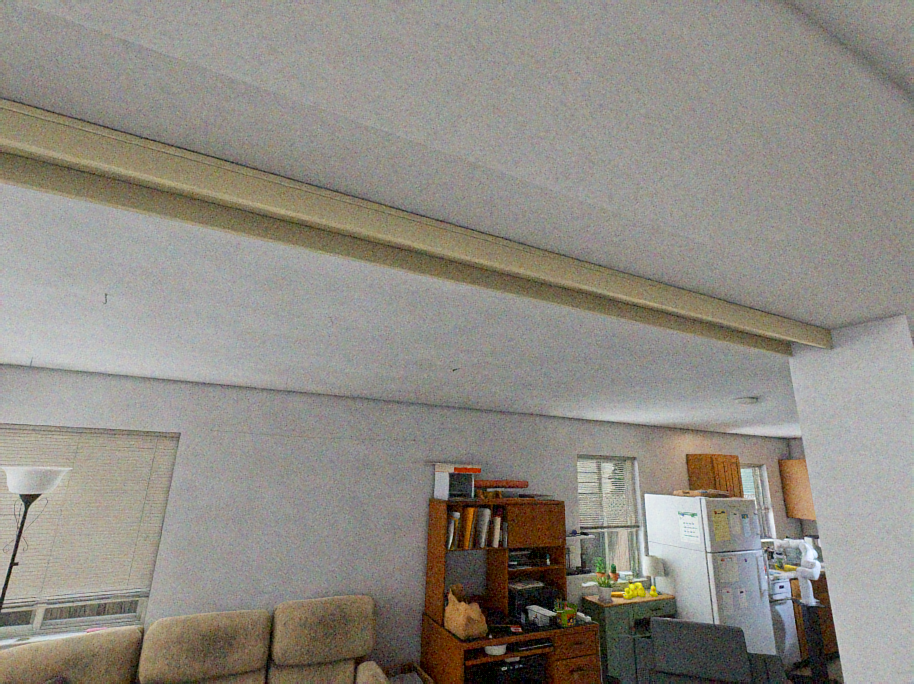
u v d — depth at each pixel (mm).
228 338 2109
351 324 1841
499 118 283
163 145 256
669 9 409
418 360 2422
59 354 2551
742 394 3108
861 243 474
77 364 2811
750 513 4499
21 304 1726
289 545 3330
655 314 475
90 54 202
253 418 3420
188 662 2621
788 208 421
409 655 3517
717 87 415
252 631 2832
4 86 221
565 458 4594
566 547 4324
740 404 3261
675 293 427
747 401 3213
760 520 4457
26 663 2258
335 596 3385
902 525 459
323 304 1622
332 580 3401
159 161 253
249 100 225
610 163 321
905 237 531
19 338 2229
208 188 261
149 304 1680
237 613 2896
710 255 367
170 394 3221
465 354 2264
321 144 254
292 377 3012
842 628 491
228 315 1777
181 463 3155
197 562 3065
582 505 4601
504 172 274
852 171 507
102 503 2954
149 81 216
